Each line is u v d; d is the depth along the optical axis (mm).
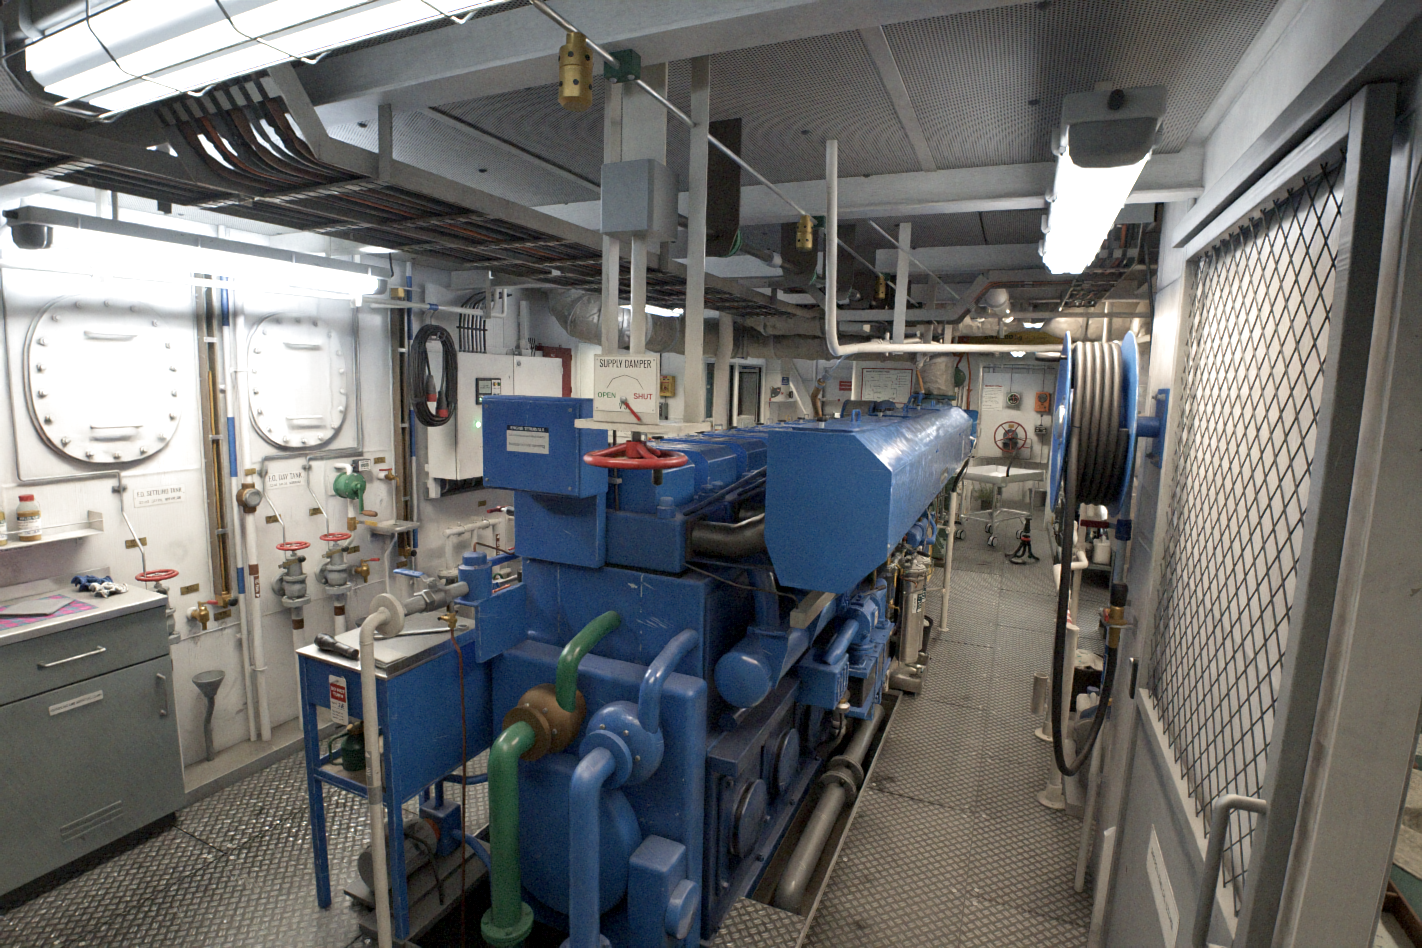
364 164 1234
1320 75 797
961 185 1860
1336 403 755
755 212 2103
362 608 3630
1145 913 1413
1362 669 763
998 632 4792
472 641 2164
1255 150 1035
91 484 2471
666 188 1245
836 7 881
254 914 2075
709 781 2066
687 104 1482
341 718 1943
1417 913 973
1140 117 1067
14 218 1838
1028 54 1196
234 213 1656
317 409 3273
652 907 1883
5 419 2223
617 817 1984
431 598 1900
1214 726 1121
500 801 1812
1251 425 1168
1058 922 2149
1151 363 2141
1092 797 2240
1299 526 934
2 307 2190
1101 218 1467
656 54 1030
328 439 3372
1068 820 2682
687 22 941
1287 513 981
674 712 1948
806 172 1946
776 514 1894
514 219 1613
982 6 863
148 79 826
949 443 3241
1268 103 1174
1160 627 1719
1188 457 1589
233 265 2357
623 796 2046
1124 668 2154
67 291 2354
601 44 1001
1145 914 1412
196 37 750
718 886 2148
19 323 2237
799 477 1856
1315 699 791
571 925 1757
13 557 2270
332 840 2442
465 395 3802
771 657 2060
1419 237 702
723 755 2055
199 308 2737
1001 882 2333
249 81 1112
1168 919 1235
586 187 2163
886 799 2812
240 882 2206
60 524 2390
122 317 2497
